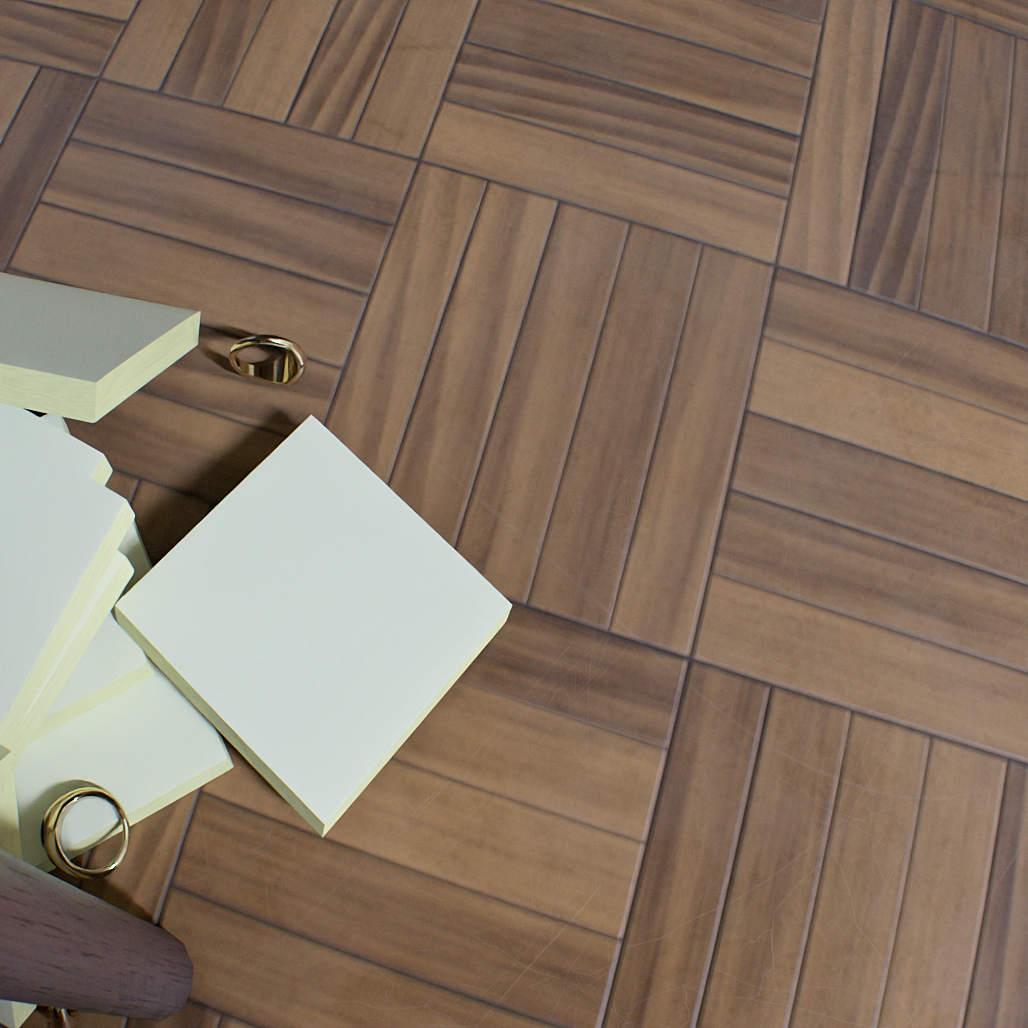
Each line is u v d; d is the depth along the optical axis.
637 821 0.344
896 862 0.340
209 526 0.347
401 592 0.349
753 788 0.347
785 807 0.346
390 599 0.348
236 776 0.346
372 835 0.341
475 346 0.394
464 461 0.380
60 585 0.312
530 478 0.379
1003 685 0.358
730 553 0.372
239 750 0.329
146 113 0.425
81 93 0.428
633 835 0.342
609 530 0.373
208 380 0.389
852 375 0.393
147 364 0.352
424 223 0.410
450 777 0.347
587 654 0.360
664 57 0.436
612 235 0.409
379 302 0.399
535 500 0.376
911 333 0.399
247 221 0.409
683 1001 0.327
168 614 0.332
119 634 0.338
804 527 0.375
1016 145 0.427
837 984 0.329
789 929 0.334
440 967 0.329
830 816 0.345
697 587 0.368
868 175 0.420
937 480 0.381
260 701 0.327
